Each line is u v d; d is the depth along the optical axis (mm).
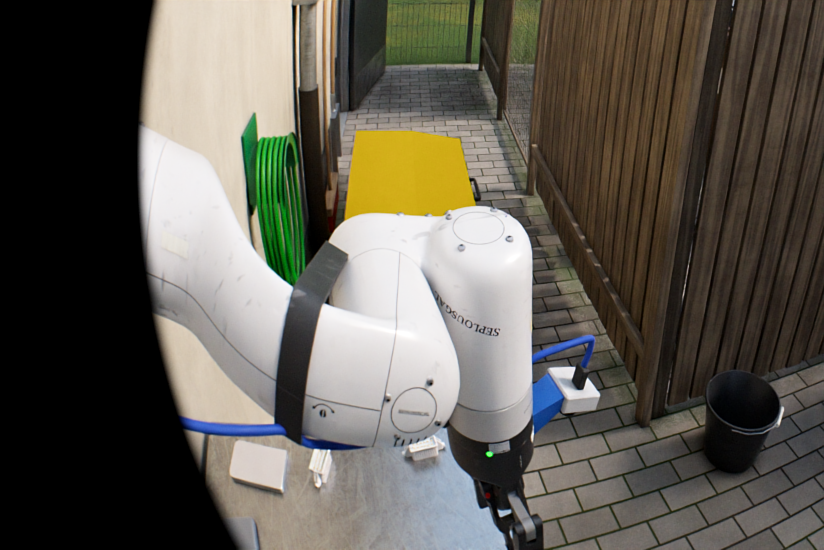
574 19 2601
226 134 838
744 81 1732
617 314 2164
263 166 1021
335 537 510
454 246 303
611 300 2210
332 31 2323
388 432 223
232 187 877
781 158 1956
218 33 747
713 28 1623
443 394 246
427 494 657
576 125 2591
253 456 516
